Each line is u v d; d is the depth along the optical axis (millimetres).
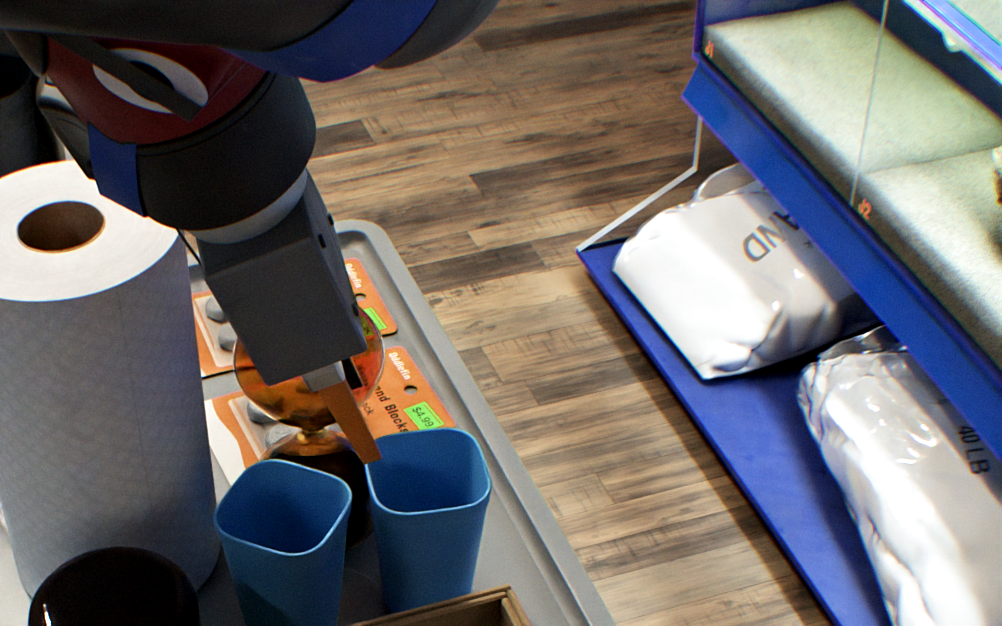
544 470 2171
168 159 605
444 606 772
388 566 901
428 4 422
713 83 2206
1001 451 1733
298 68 426
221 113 591
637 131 2712
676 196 2576
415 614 770
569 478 2158
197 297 1156
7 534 1013
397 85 2860
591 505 2121
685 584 2017
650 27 2954
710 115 2211
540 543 964
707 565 2036
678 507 2107
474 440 889
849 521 2003
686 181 2603
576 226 2536
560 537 959
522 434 2221
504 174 2646
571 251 2492
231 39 389
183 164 607
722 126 2188
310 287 674
